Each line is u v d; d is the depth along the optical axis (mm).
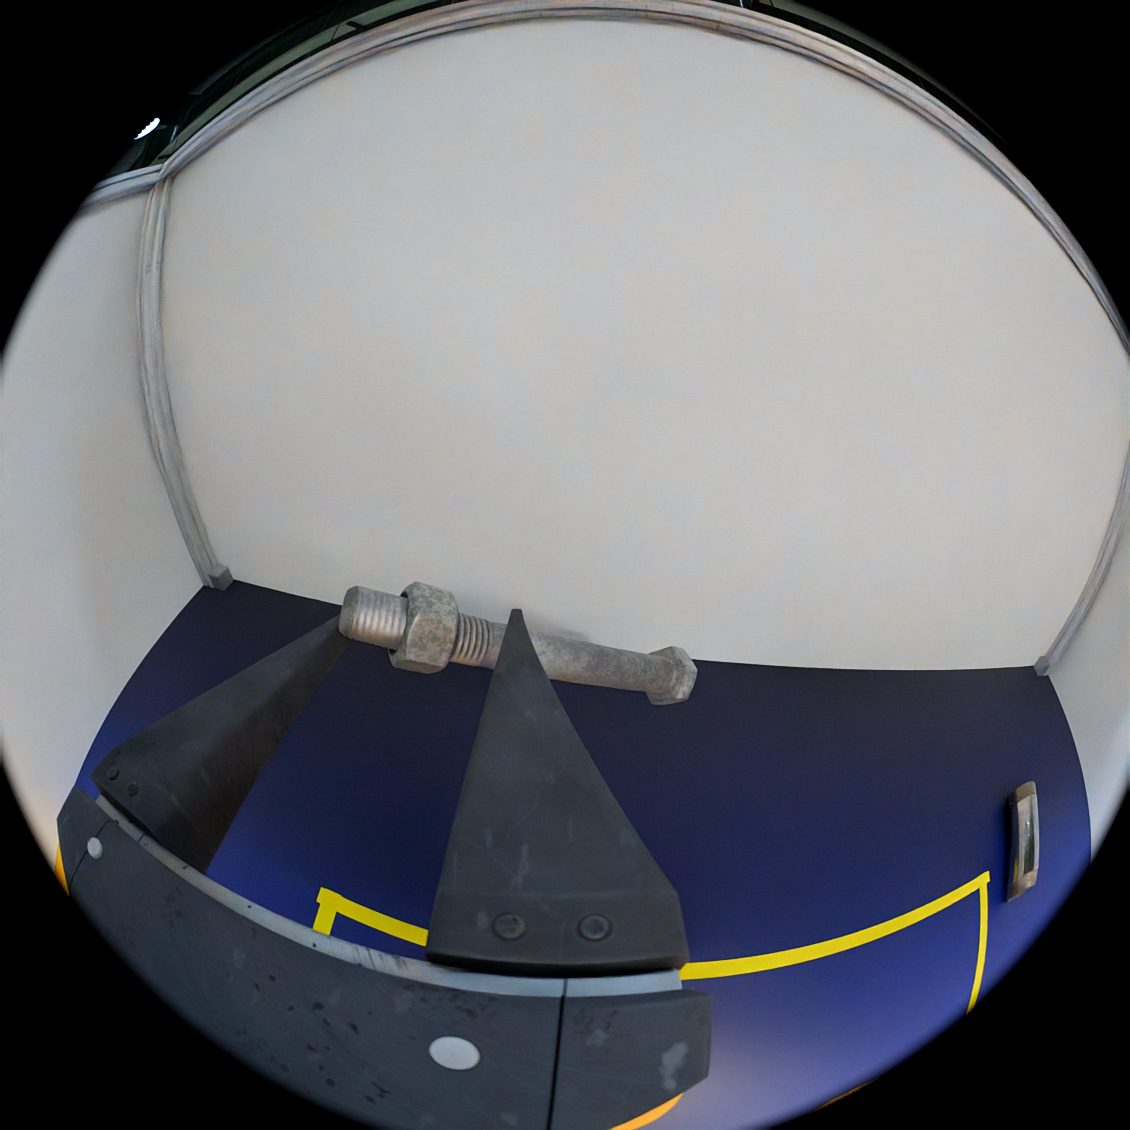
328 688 382
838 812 286
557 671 179
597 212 222
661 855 274
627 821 65
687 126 166
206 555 466
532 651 128
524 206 223
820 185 172
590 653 189
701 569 379
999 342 186
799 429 291
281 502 403
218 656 386
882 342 233
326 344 296
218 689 89
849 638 403
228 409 340
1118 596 174
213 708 80
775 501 330
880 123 104
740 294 242
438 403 322
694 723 380
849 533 333
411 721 365
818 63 78
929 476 283
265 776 286
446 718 373
